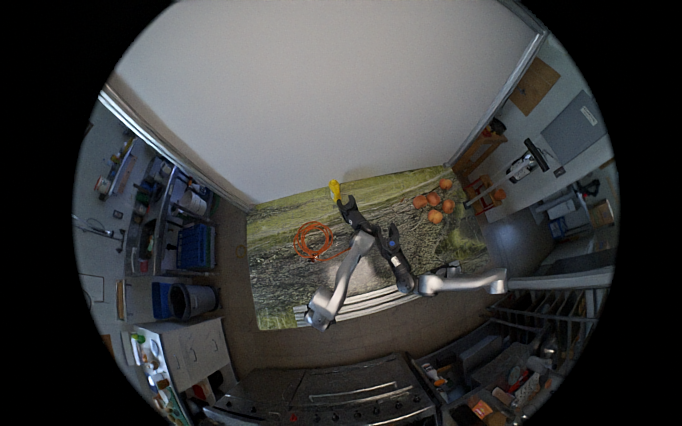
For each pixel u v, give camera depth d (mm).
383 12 192
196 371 594
